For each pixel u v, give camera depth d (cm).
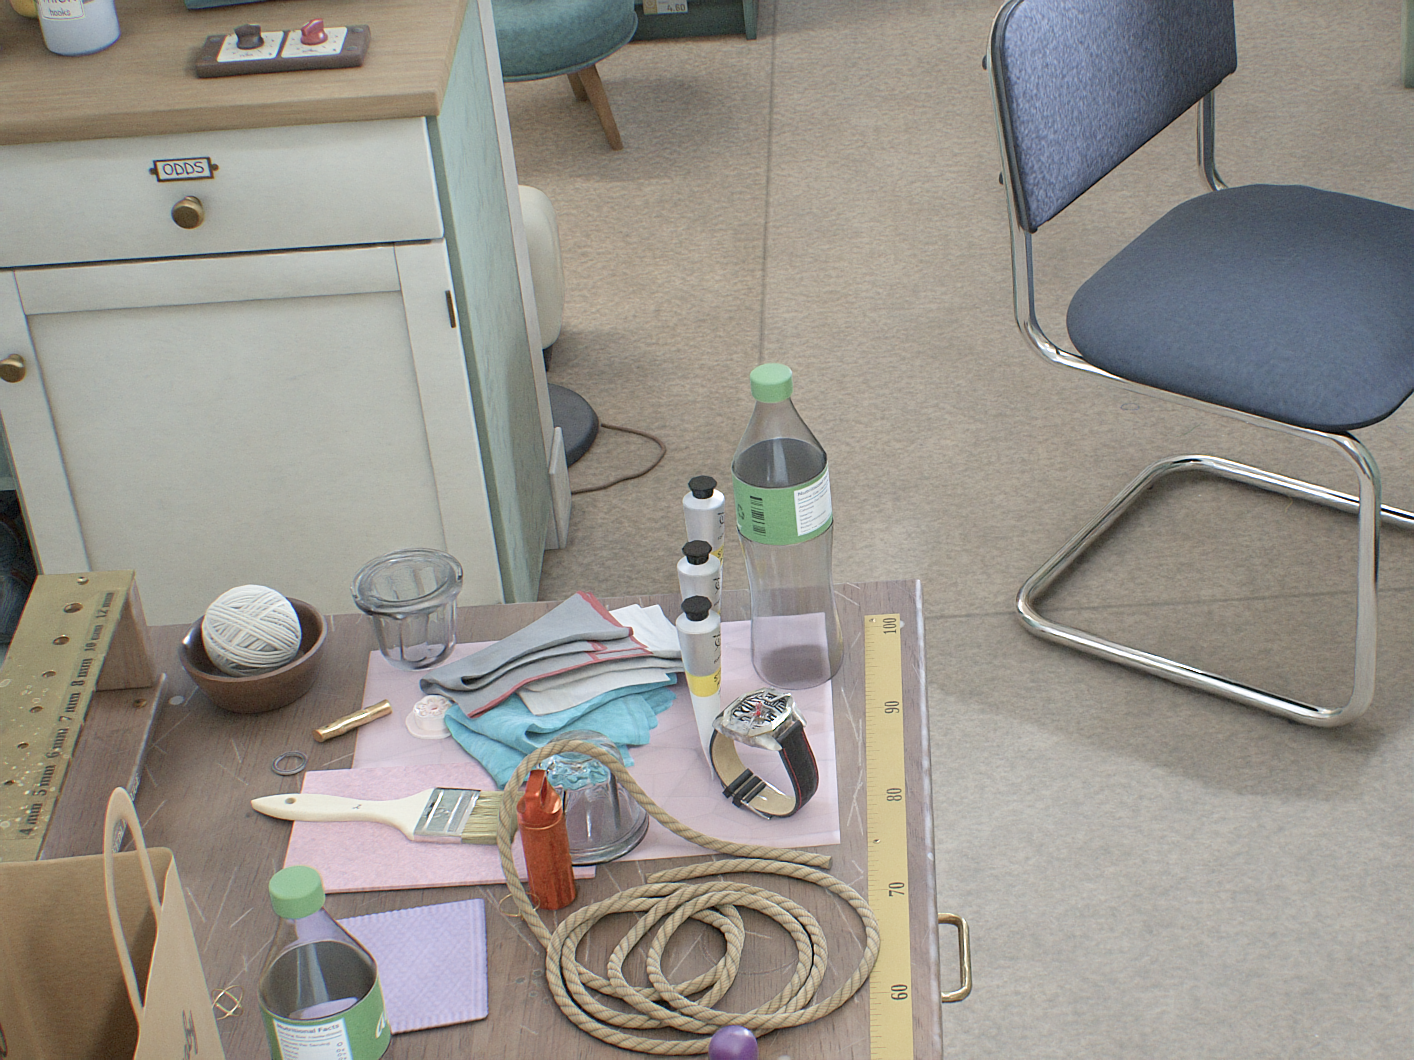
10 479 352.5
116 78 328.8
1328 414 334.1
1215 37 365.7
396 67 326.4
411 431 346.8
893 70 521.1
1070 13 337.9
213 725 218.5
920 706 215.1
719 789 208.5
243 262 333.3
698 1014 187.4
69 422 345.3
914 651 220.6
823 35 535.0
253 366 341.6
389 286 335.3
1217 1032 318.5
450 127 333.9
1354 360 337.2
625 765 210.7
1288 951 328.3
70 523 352.1
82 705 203.5
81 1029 178.4
